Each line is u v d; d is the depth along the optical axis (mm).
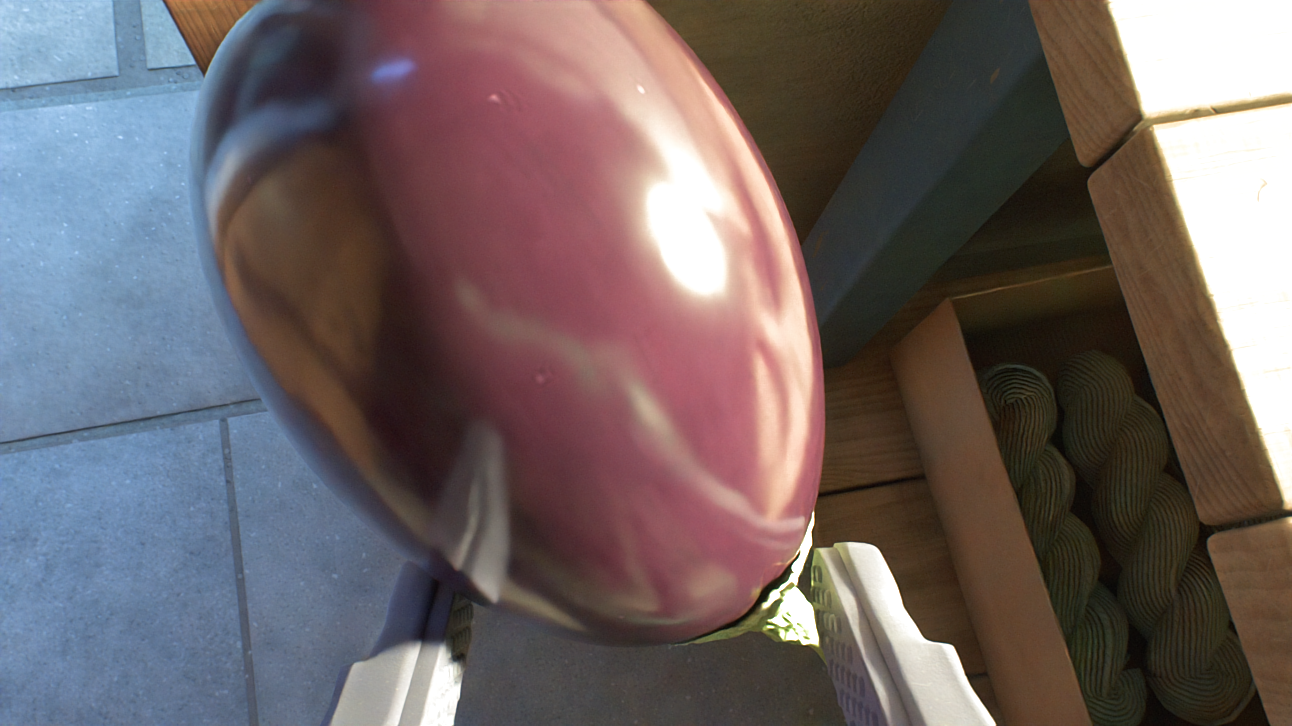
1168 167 352
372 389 145
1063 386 918
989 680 881
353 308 141
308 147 139
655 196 145
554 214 139
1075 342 961
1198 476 357
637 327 144
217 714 1012
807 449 174
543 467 148
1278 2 371
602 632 175
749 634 1071
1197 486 358
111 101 1161
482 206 137
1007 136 539
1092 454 889
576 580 162
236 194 145
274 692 1020
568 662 1049
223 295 155
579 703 1040
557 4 146
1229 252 346
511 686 1039
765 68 642
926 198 598
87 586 1032
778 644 1071
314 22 142
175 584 1039
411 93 137
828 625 194
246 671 1024
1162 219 353
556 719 1035
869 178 660
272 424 1085
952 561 902
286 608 1040
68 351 1087
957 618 891
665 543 160
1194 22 367
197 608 1035
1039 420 874
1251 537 337
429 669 169
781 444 165
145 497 1057
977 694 877
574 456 148
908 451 925
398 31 139
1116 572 910
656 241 145
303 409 153
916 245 670
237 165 144
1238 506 341
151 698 1011
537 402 143
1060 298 889
